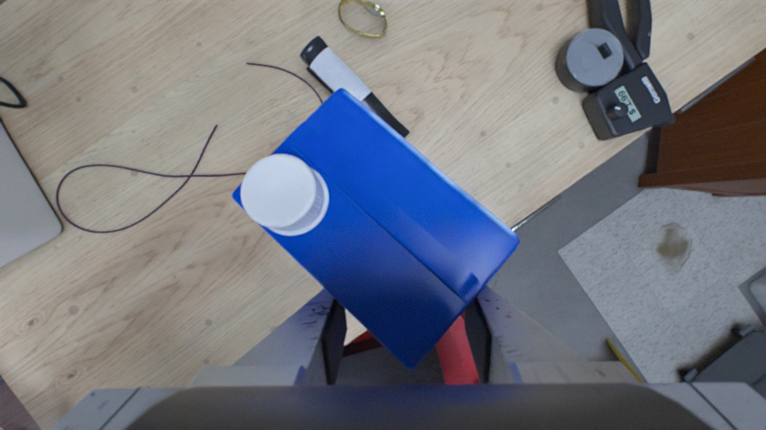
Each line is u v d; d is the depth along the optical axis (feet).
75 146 1.529
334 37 1.550
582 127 1.582
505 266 4.562
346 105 0.402
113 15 1.526
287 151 0.394
